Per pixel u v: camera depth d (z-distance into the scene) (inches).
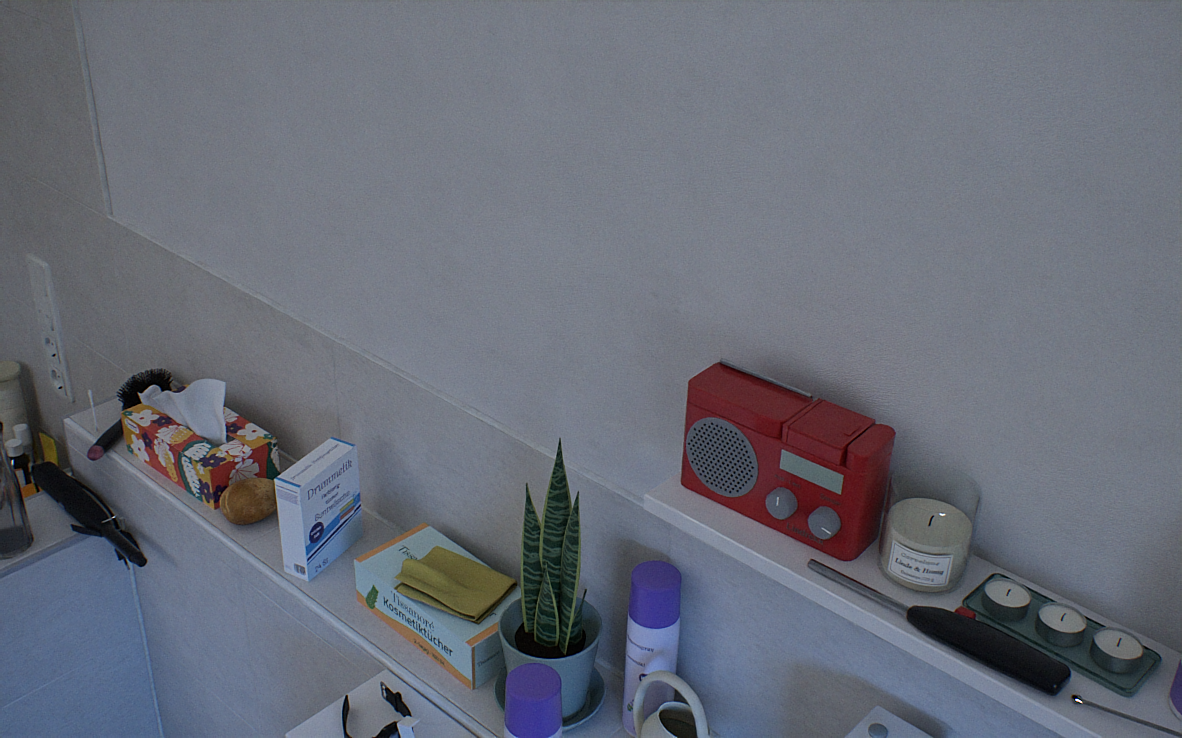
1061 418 40.50
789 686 52.88
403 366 65.08
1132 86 35.48
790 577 43.51
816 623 50.55
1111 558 40.98
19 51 82.30
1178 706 37.62
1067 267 38.62
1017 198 38.96
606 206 51.18
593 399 55.79
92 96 78.20
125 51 73.62
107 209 81.59
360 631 62.71
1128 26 35.00
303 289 69.17
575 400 56.65
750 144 45.20
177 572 74.90
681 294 50.00
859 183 42.66
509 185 54.76
